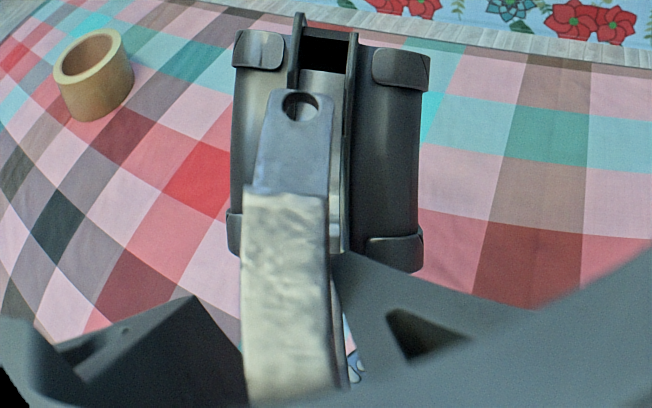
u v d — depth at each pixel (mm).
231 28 441
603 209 319
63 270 129
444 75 432
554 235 294
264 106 111
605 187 338
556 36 517
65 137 229
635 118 413
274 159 57
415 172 133
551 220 305
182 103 325
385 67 128
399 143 128
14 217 120
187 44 400
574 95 432
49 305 92
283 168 56
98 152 238
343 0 512
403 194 126
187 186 254
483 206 308
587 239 294
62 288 116
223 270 209
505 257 273
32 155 186
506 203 313
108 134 260
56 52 313
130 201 218
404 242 121
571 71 464
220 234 231
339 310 85
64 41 336
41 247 126
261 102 111
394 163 126
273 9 491
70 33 352
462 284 250
